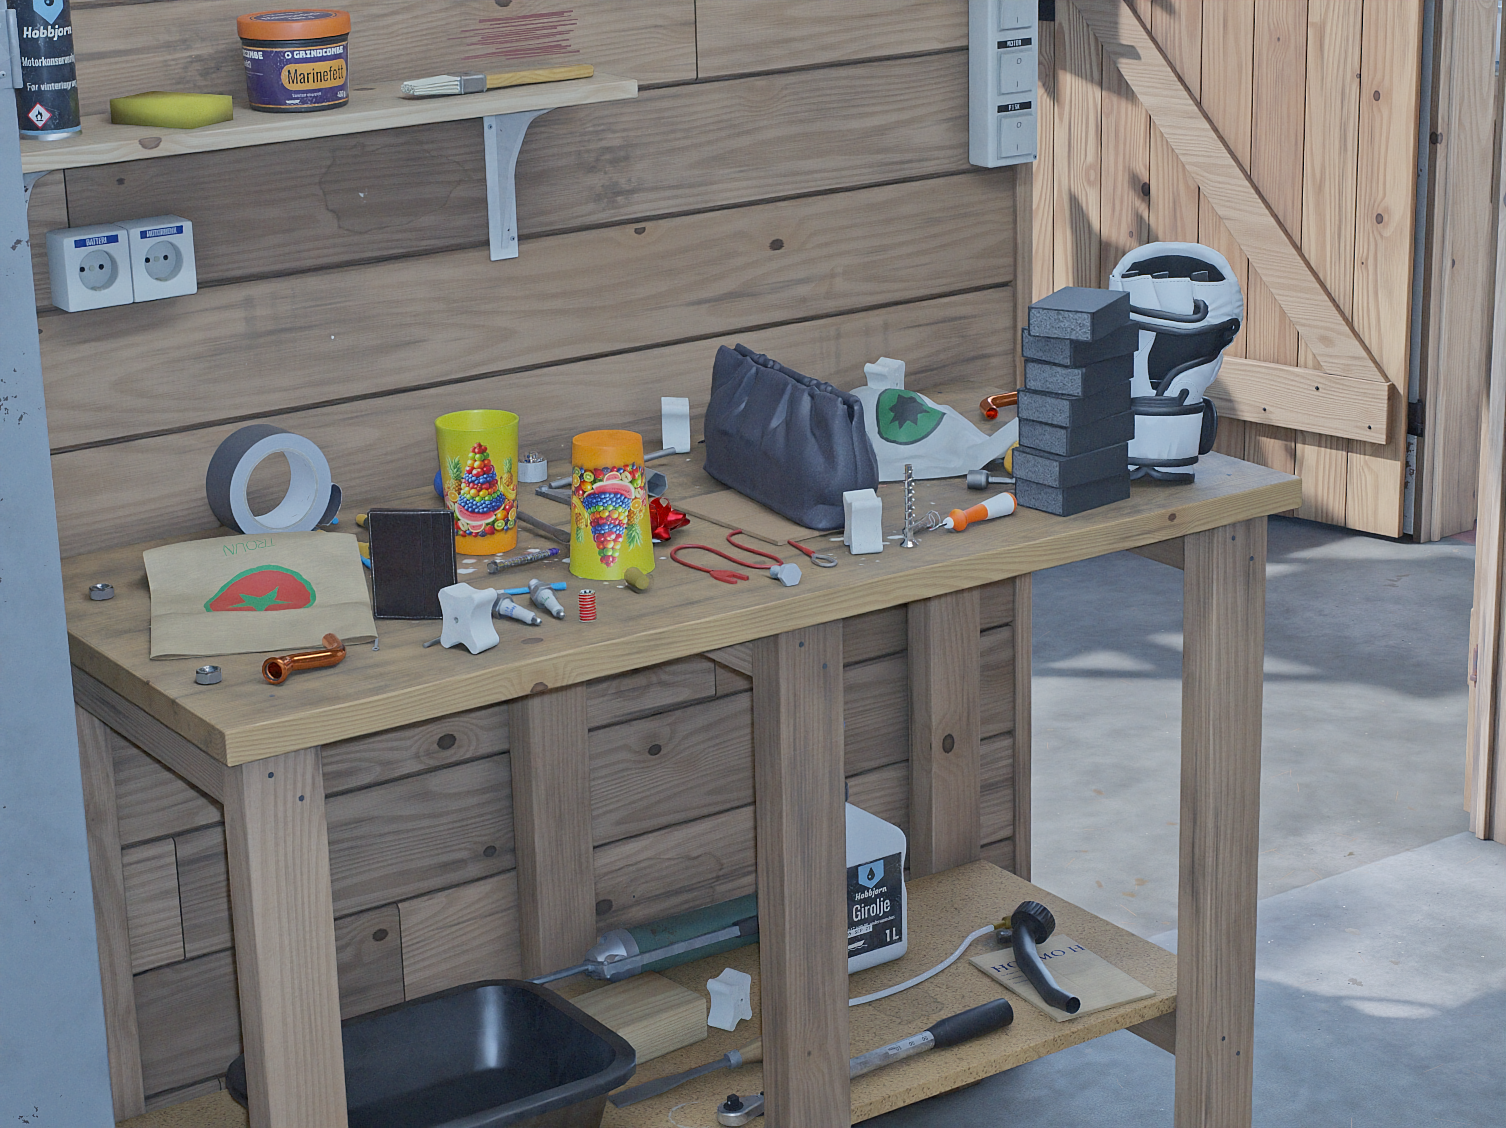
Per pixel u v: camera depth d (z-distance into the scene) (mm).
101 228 2863
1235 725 3152
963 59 3425
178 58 2893
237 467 2898
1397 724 4895
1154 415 3033
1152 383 3088
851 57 3336
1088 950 3373
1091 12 5994
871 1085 3084
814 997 2909
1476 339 5795
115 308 2915
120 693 2634
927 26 3385
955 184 3460
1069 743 4851
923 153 3424
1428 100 5610
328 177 3010
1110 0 5957
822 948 2901
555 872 3291
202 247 2951
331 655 2589
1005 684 3683
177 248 2896
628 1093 3072
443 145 3075
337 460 3090
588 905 3326
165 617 2711
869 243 3410
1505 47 4161
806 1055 2921
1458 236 5700
